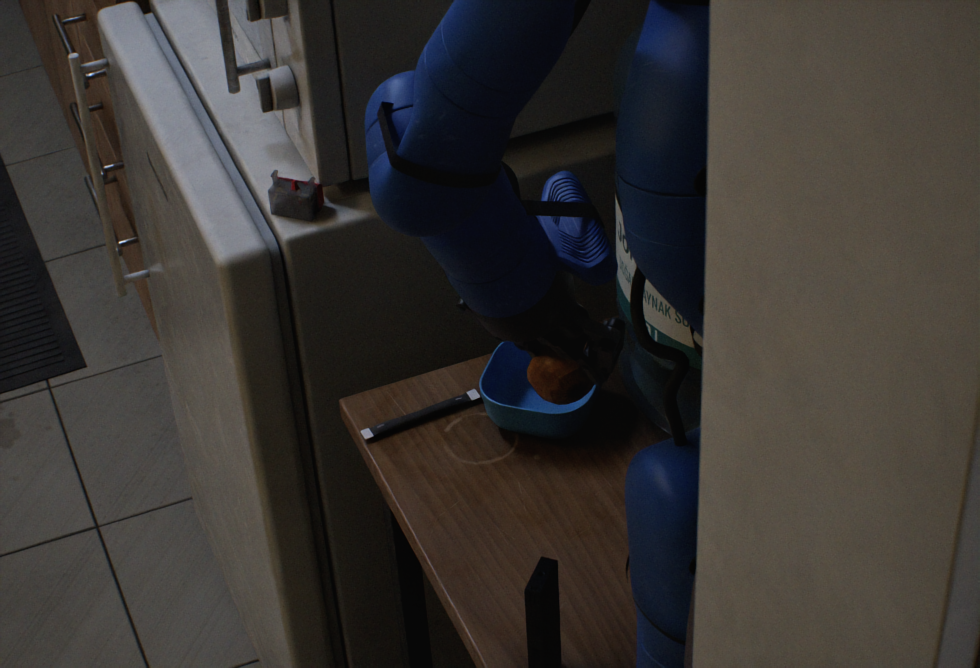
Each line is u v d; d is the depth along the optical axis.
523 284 1.288
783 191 0.578
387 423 1.635
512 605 1.471
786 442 0.630
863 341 0.555
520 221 1.258
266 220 1.756
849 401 0.575
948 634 0.558
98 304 3.023
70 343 2.943
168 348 2.292
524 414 1.586
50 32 3.034
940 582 0.548
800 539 0.641
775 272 0.601
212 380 1.960
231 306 1.720
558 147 1.791
